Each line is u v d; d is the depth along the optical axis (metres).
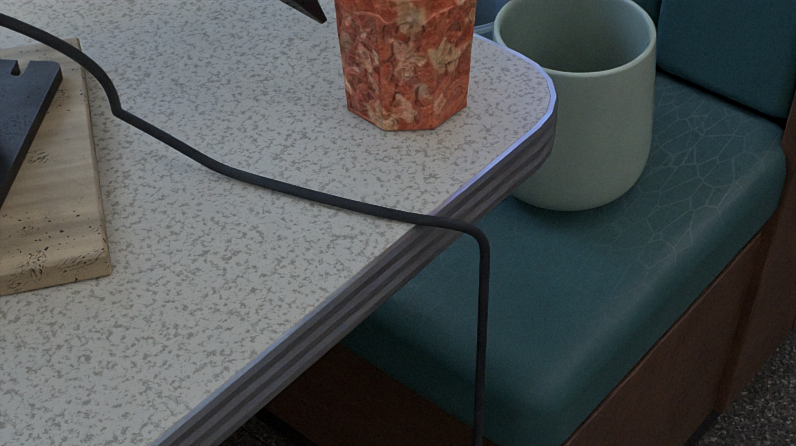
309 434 1.380
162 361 0.616
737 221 1.143
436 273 1.065
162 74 0.789
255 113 0.758
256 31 0.822
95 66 0.642
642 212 1.115
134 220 0.691
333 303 0.645
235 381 0.607
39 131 0.723
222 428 0.615
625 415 1.151
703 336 1.240
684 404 1.298
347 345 1.116
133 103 0.768
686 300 1.121
